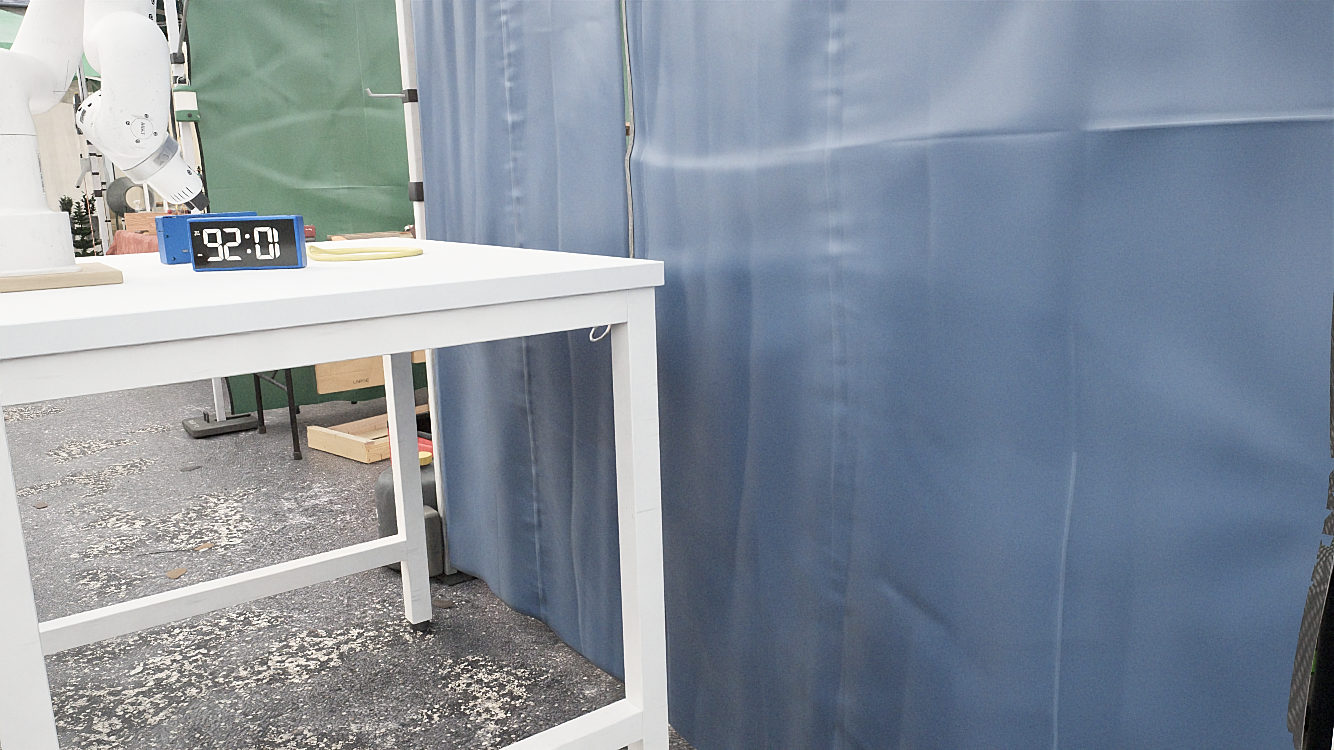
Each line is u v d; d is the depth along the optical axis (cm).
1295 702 88.5
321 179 423.2
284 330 107.4
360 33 424.8
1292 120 81.5
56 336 93.9
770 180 131.8
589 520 188.2
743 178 136.2
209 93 393.9
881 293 118.3
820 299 128.9
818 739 140.9
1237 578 91.1
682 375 155.4
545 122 180.2
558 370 188.3
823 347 130.1
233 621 231.1
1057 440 102.9
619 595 183.3
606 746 143.0
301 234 141.5
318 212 424.3
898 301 116.5
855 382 125.5
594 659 194.3
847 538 130.9
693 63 141.3
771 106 129.9
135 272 143.0
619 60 159.3
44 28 131.5
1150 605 98.5
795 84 125.7
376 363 380.8
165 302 104.7
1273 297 84.9
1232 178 86.0
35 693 98.1
